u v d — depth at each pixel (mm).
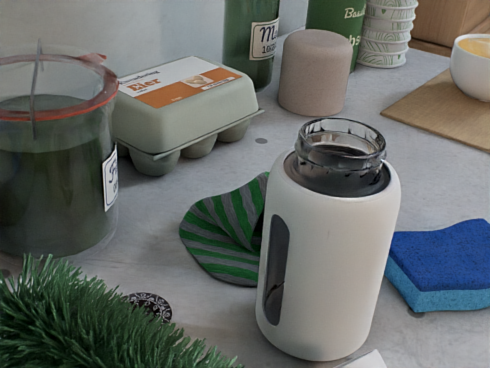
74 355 319
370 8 860
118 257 503
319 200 360
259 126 713
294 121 730
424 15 1038
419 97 803
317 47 708
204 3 968
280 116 739
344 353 421
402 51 887
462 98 809
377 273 397
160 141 574
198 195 586
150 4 865
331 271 379
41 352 346
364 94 809
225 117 629
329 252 372
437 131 724
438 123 742
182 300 466
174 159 599
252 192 514
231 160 644
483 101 805
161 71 646
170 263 501
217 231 535
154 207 565
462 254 489
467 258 486
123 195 577
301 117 740
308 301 394
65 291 358
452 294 465
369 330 453
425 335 453
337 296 390
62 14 743
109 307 382
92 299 364
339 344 413
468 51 783
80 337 349
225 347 430
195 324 446
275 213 383
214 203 524
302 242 374
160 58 922
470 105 792
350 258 375
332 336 408
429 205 598
